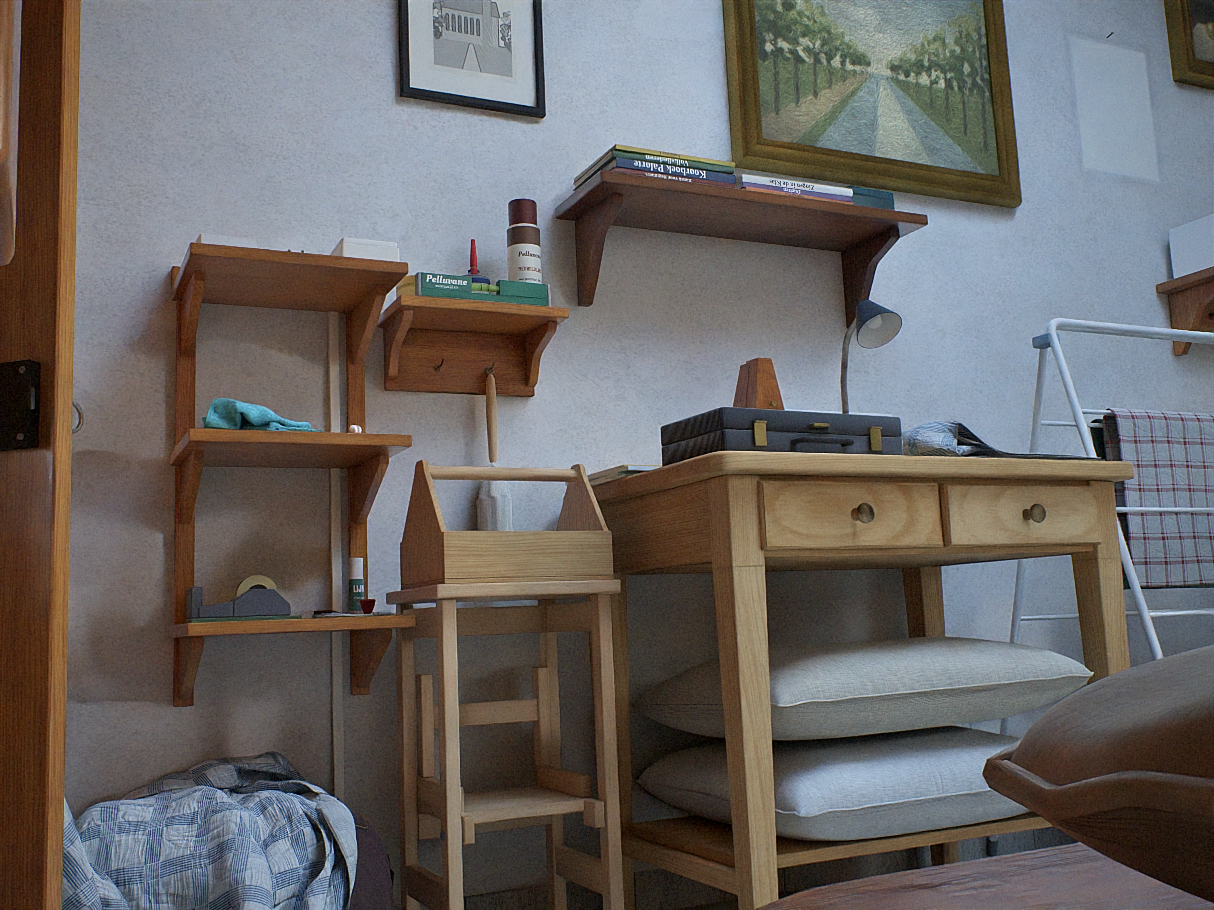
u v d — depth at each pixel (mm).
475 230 2096
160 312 1845
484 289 2005
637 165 2034
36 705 952
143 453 1804
